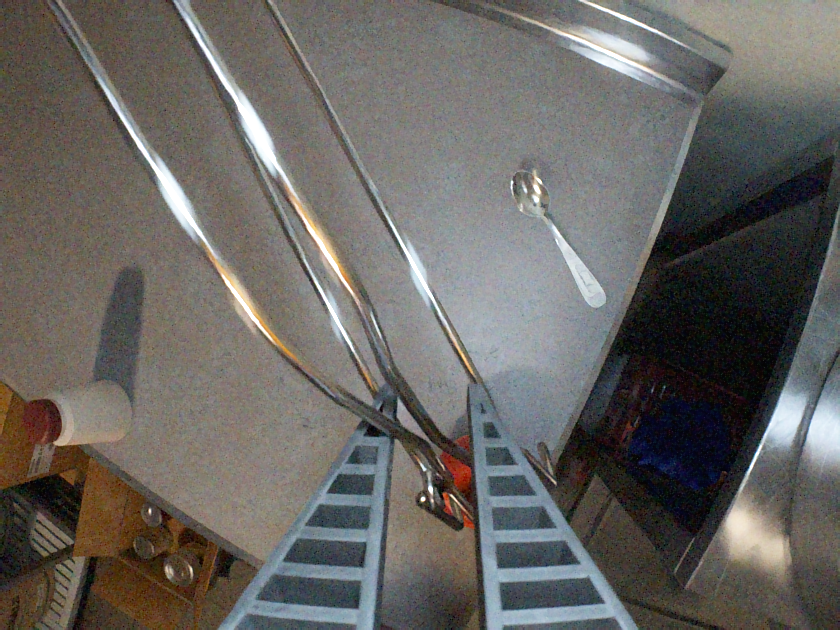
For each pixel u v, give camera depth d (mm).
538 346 435
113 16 505
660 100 434
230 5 485
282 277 461
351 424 448
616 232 433
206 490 459
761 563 329
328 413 450
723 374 1100
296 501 449
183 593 1244
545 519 123
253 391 458
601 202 435
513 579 105
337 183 460
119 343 477
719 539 335
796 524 314
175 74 487
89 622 1401
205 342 466
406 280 449
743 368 1095
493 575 106
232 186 471
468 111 451
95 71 90
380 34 464
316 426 451
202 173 476
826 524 275
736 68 403
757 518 333
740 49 375
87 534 1173
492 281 442
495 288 441
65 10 85
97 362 479
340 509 125
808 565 294
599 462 716
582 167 438
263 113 472
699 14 363
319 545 116
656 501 473
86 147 495
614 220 433
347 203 458
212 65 93
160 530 1342
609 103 439
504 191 444
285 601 111
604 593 100
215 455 459
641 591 690
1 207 508
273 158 101
